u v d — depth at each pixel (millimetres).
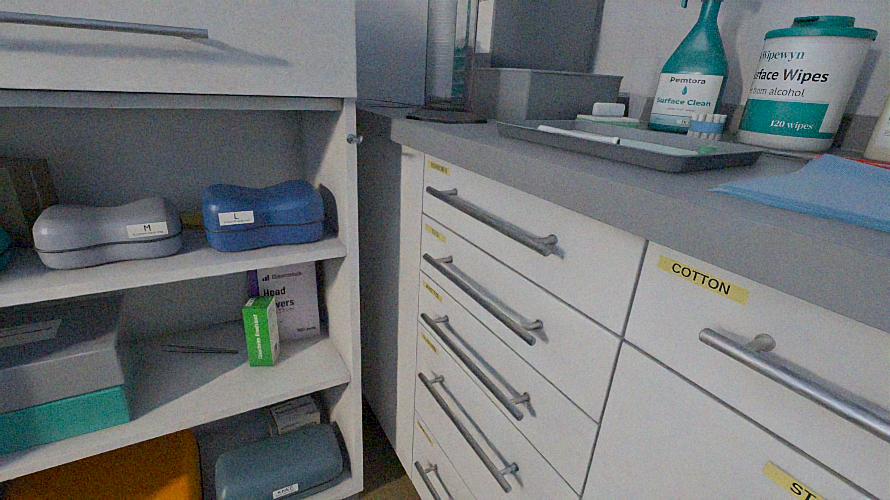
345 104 672
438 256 720
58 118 757
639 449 414
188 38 532
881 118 553
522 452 587
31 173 684
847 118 665
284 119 934
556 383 505
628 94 1009
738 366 322
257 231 722
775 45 612
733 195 334
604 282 422
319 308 1062
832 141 625
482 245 600
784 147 624
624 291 402
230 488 878
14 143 741
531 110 763
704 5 707
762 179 377
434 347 785
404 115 796
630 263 392
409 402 939
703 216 303
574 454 496
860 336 258
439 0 674
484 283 609
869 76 652
